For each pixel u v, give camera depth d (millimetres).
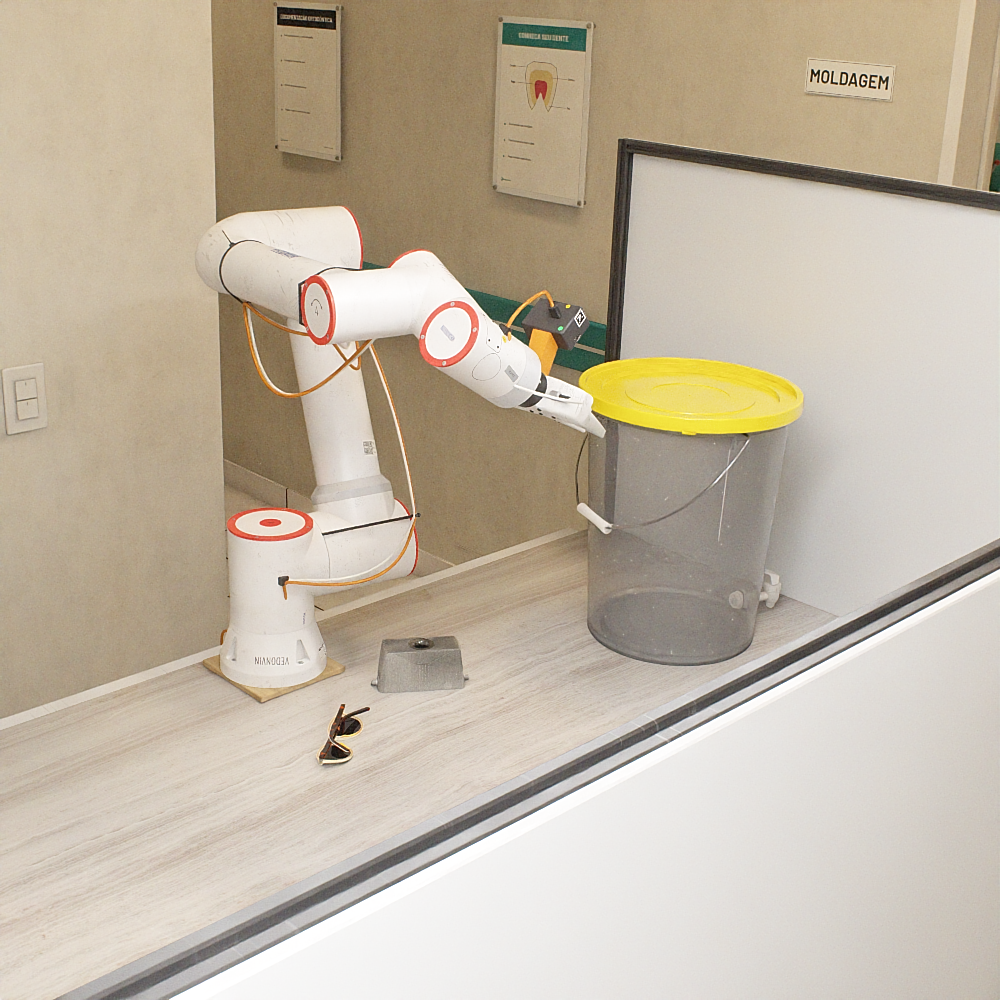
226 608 2798
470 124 3871
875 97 2970
